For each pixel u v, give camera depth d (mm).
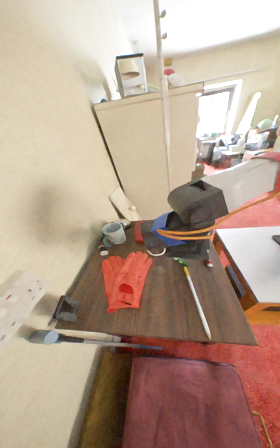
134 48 2129
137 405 396
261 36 2354
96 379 509
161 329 307
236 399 382
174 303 349
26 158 338
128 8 1443
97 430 426
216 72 2779
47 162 398
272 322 576
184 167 856
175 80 717
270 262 427
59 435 358
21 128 333
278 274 392
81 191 544
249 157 2351
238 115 3251
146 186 977
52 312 370
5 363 262
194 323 309
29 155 346
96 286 420
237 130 3405
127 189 1008
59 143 451
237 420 355
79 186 534
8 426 258
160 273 428
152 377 436
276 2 1674
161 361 470
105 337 621
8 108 308
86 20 719
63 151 466
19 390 280
